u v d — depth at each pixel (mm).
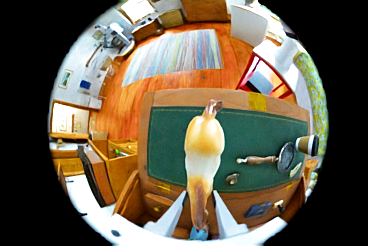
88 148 343
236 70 909
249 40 759
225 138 202
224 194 185
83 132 1769
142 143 265
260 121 180
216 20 957
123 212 131
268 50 253
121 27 880
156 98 265
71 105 721
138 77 1342
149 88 1229
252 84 632
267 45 249
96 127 1837
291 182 101
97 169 248
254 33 534
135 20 918
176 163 229
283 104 155
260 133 177
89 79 1182
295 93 555
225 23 986
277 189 126
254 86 626
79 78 765
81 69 695
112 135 1439
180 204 68
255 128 183
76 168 430
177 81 1107
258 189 155
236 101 202
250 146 183
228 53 947
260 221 103
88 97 1346
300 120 121
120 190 368
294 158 120
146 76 1282
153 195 231
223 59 963
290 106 144
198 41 1092
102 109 1742
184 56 1121
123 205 153
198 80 1031
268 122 172
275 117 165
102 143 680
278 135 158
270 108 172
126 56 1660
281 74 236
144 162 259
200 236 112
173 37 1267
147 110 270
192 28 1186
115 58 1866
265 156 166
